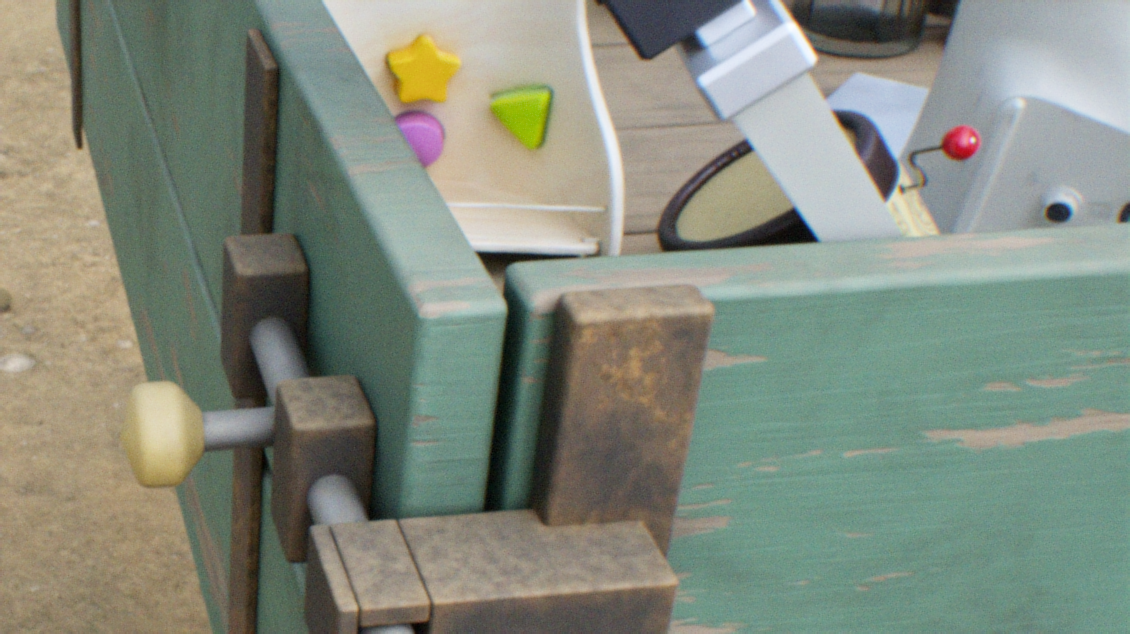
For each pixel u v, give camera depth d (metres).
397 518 0.416
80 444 1.874
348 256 0.444
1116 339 0.407
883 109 1.069
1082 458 0.424
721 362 0.398
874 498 0.423
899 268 0.395
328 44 0.508
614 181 0.897
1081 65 0.857
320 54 0.502
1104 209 0.874
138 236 0.878
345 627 0.381
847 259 0.399
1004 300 0.398
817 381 0.404
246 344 0.498
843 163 0.405
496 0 0.914
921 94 1.087
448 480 0.409
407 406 0.400
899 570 0.436
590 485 0.397
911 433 0.414
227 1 0.587
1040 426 0.417
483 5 0.918
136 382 1.973
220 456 0.670
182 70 0.696
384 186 0.433
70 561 1.710
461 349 0.391
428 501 0.412
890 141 1.032
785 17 0.381
